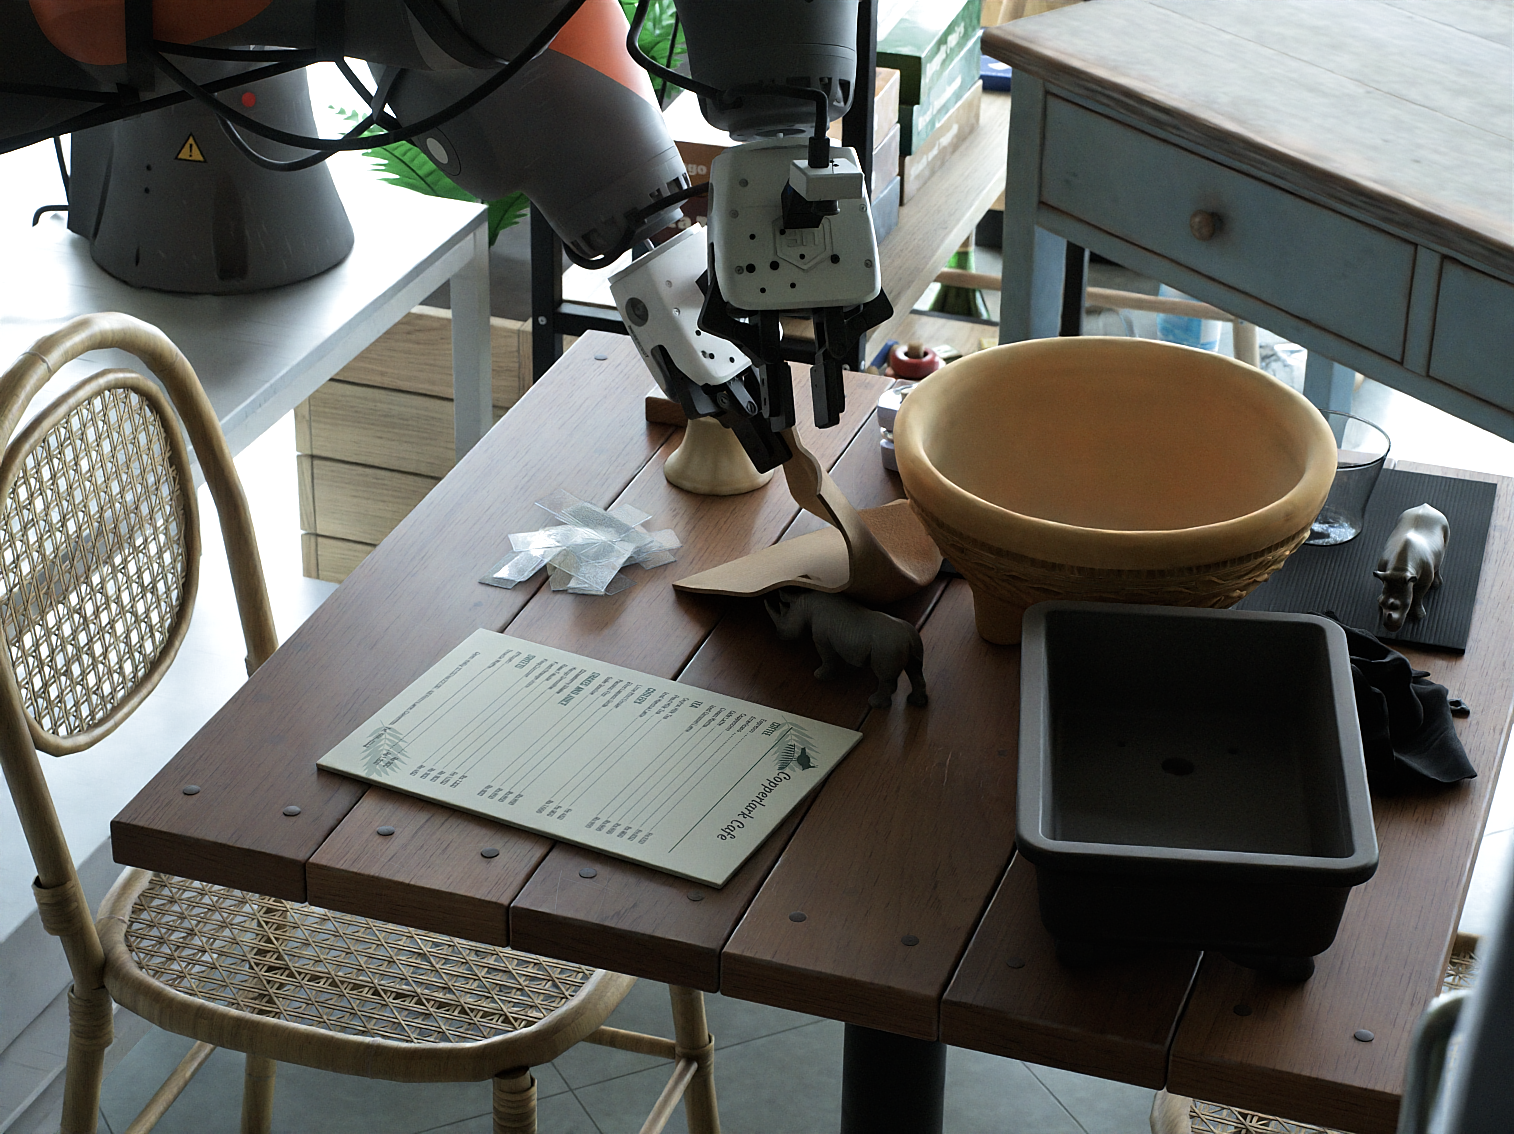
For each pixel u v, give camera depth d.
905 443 2.179
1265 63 3.246
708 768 2.057
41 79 2.100
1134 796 1.994
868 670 2.179
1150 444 2.323
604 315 3.193
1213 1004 1.850
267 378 2.757
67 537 2.386
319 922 2.435
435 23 1.999
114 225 2.935
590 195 2.216
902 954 1.887
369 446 3.407
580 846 1.981
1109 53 3.265
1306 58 3.262
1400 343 3.011
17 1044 2.671
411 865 1.961
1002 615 2.190
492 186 2.217
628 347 2.636
